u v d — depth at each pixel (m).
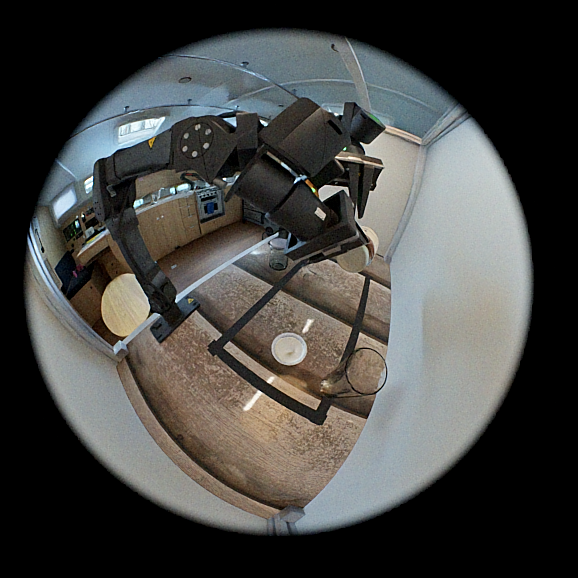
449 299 0.154
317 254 0.182
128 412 0.115
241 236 2.528
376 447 0.102
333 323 0.415
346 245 0.149
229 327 0.384
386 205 0.603
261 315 0.423
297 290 0.509
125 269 1.215
